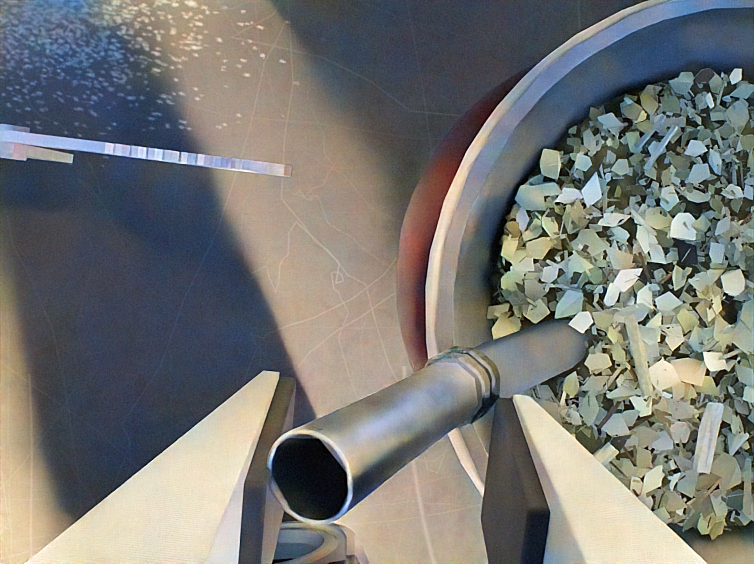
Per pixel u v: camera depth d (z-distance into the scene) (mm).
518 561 99
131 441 252
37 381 251
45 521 253
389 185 250
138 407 252
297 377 252
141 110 248
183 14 247
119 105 248
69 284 250
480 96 249
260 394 118
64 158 189
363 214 250
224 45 247
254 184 249
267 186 249
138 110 248
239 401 115
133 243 250
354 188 249
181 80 248
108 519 80
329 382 252
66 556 73
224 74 248
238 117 248
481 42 248
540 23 248
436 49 248
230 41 247
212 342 251
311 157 249
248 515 98
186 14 247
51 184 249
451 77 248
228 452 98
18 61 247
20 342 251
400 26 248
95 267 250
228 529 88
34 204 249
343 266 250
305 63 248
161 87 248
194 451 97
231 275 250
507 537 108
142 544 76
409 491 253
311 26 247
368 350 252
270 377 126
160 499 85
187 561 74
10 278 250
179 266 250
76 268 250
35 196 249
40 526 253
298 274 250
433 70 248
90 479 252
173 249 250
